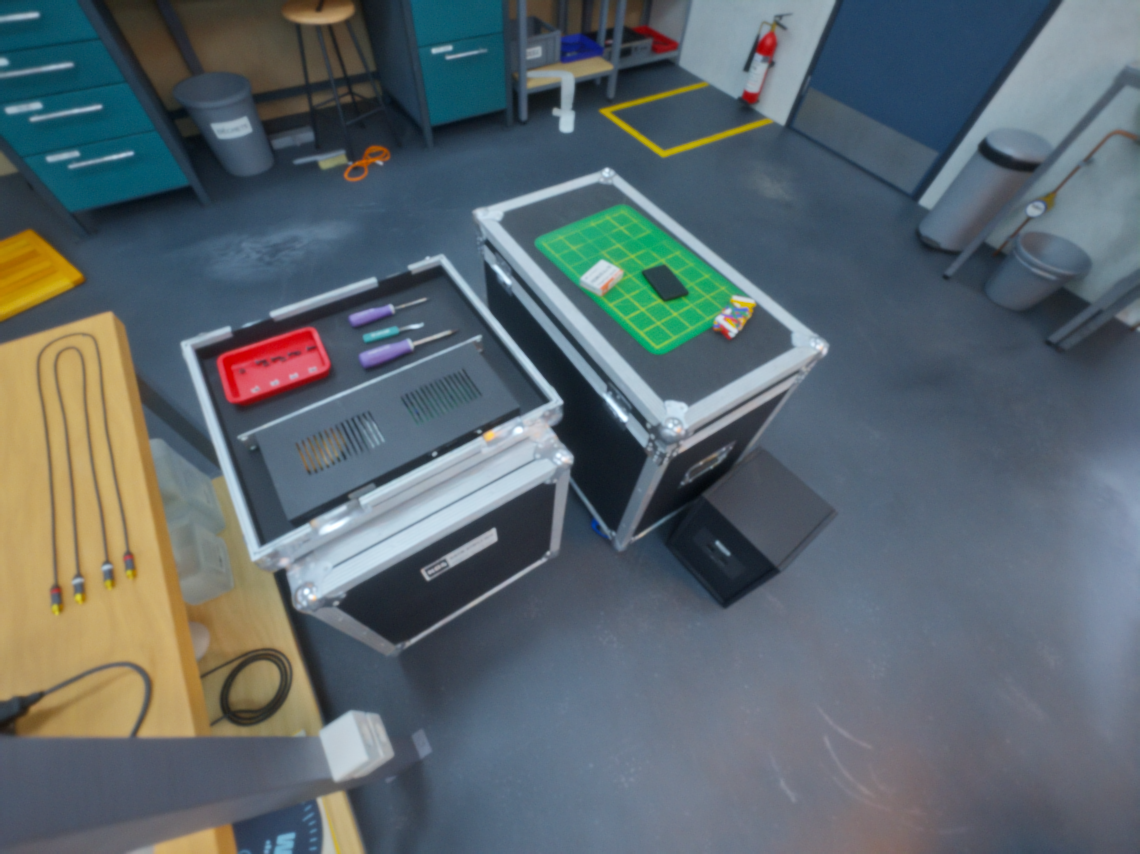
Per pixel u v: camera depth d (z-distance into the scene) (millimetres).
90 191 2126
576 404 1178
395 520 824
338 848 930
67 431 810
